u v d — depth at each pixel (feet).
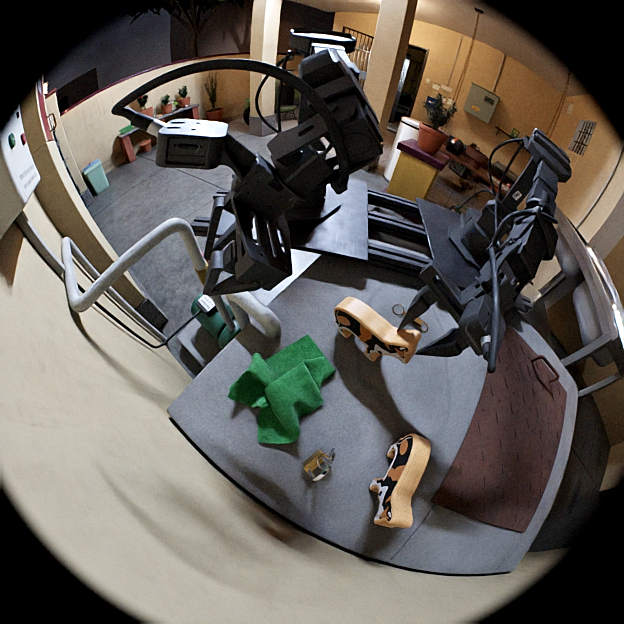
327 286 1.566
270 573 0.340
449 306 0.823
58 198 0.835
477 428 1.098
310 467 0.901
